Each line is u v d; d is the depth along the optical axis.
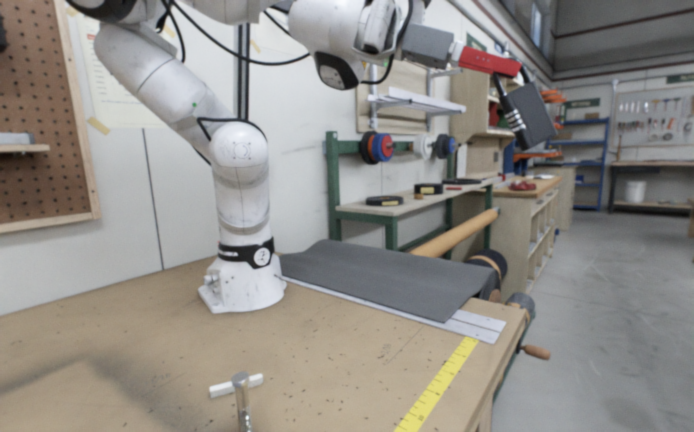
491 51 3.331
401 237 2.165
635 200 5.712
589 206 6.089
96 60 0.828
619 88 5.918
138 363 0.537
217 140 0.592
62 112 0.767
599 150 6.233
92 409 0.441
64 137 0.773
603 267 3.341
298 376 0.492
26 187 0.730
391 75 1.873
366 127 1.725
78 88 0.783
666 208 5.388
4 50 0.657
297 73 1.350
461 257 2.746
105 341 0.606
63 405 0.450
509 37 3.813
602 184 6.255
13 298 0.747
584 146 6.362
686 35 5.325
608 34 5.892
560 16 6.263
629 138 5.927
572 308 2.526
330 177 1.499
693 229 4.235
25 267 0.758
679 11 5.324
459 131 2.587
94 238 0.856
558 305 2.580
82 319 0.693
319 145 1.486
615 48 5.867
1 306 0.732
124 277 0.918
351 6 0.499
